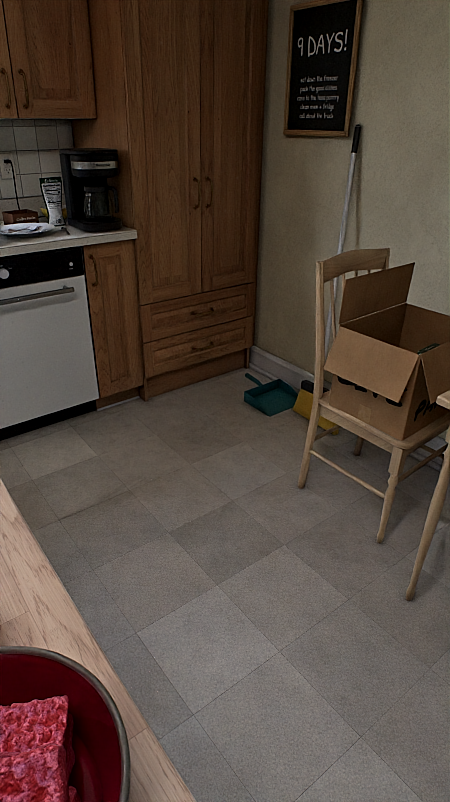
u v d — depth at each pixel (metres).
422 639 1.477
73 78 2.129
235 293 2.787
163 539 1.831
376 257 1.856
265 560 1.749
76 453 2.296
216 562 1.738
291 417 2.605
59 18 1.998
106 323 2.401
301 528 1.891
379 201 2.099
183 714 1.278
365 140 2.065
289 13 2.168
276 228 2.633
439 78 1.751
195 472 2.186
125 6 1.864
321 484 2.124
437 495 1.383
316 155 2.288
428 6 1.701
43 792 0.288
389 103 1.931
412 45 1.789
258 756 1.191
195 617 1.540
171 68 2.072
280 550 1.791
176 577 1.677
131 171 2.153
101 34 2.027
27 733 0.346
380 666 1.401
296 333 2.745
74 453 2.296
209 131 2.296
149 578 1.672
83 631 0.479
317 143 2.263
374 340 1.573
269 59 2.335
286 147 2.416
